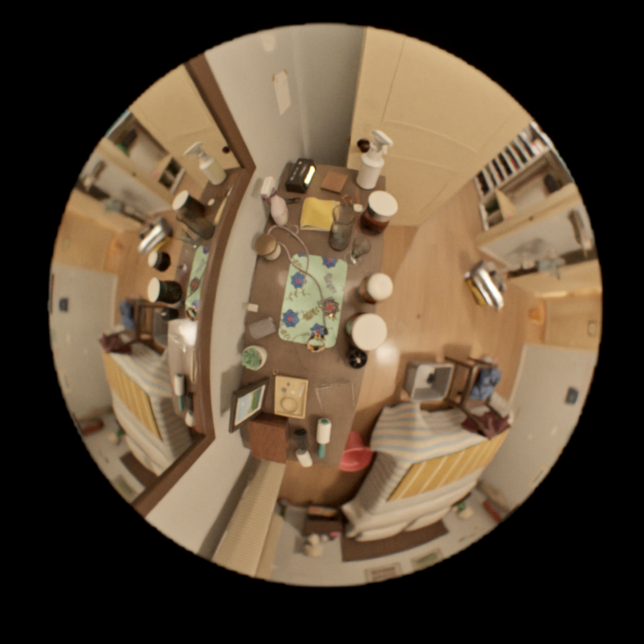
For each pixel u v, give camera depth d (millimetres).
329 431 571
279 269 631
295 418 611
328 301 622
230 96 143
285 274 630
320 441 558
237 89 138
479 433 672
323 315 602
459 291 1453
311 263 627
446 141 424
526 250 929
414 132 434
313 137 734
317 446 605
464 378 1420
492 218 1279
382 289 420
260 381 557
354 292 628
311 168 599
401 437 945
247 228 515
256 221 565
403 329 1440
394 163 676
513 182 779
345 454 1308
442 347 1433
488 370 945
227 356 515
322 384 614
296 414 606
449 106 209
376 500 799
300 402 609
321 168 649
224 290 458
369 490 953
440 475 746
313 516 1167
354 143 557
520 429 842
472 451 744
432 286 1454
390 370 1427
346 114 529
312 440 606
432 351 1432
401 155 607
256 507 361
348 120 571
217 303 430
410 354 1432
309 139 753
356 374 618
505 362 1421
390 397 1418
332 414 612
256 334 571
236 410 422
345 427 609
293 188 609
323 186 627
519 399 1164
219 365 464
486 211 1396
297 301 622
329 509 1210
